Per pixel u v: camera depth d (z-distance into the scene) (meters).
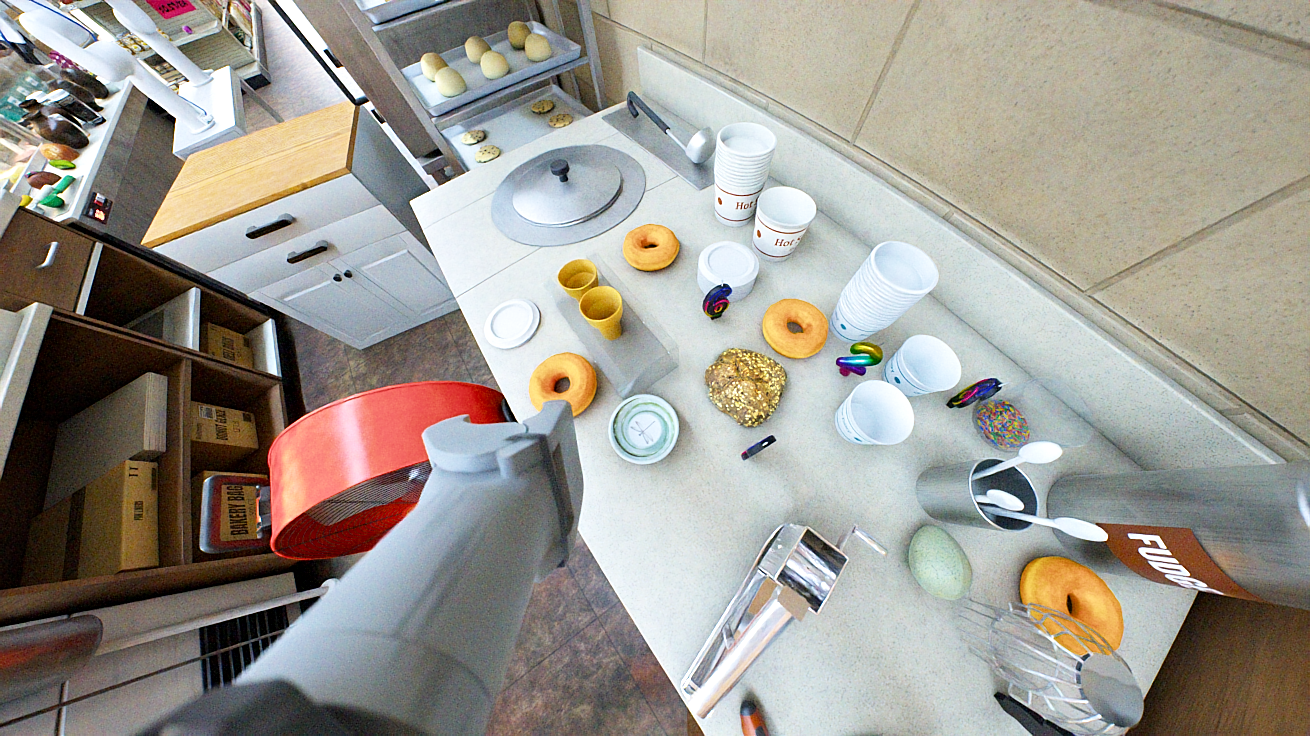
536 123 0.917
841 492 0.371
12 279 0.760
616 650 1.020
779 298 0.487
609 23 0.720
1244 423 0.279
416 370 1.495
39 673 0.499
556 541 0.166
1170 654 0.298
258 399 1.337
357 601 0.071
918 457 0.382
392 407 0.658
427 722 0.059
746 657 0.264
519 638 1.042
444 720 0.062
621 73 0.806
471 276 0.536
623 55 0.754
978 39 0.289
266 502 0.613
